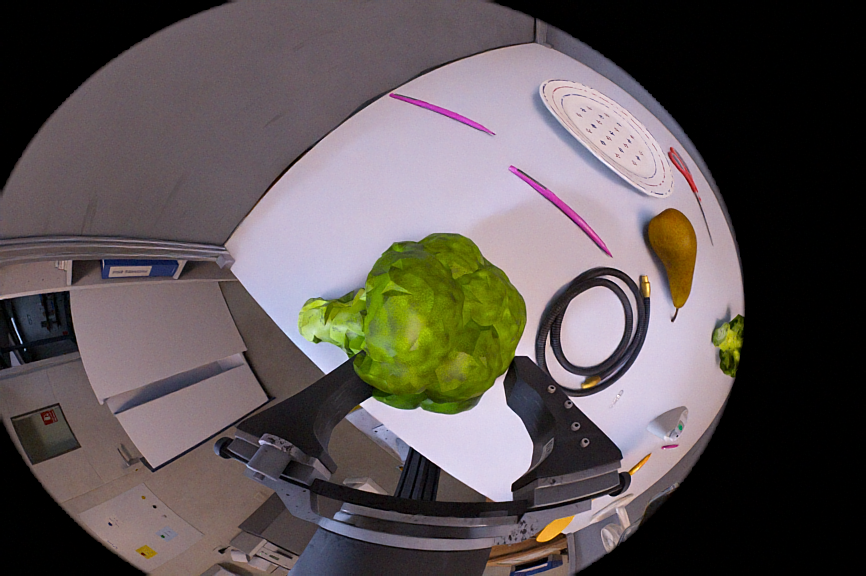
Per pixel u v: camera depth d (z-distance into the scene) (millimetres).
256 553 456
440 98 166
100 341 544
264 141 183
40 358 1782
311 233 244
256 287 279
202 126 117
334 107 180
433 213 200
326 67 114
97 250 116
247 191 237
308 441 74
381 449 1141
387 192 211
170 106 72
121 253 147
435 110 169
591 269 153
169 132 98
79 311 476
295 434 77
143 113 59
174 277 718
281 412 90
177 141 113
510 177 168
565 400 67
